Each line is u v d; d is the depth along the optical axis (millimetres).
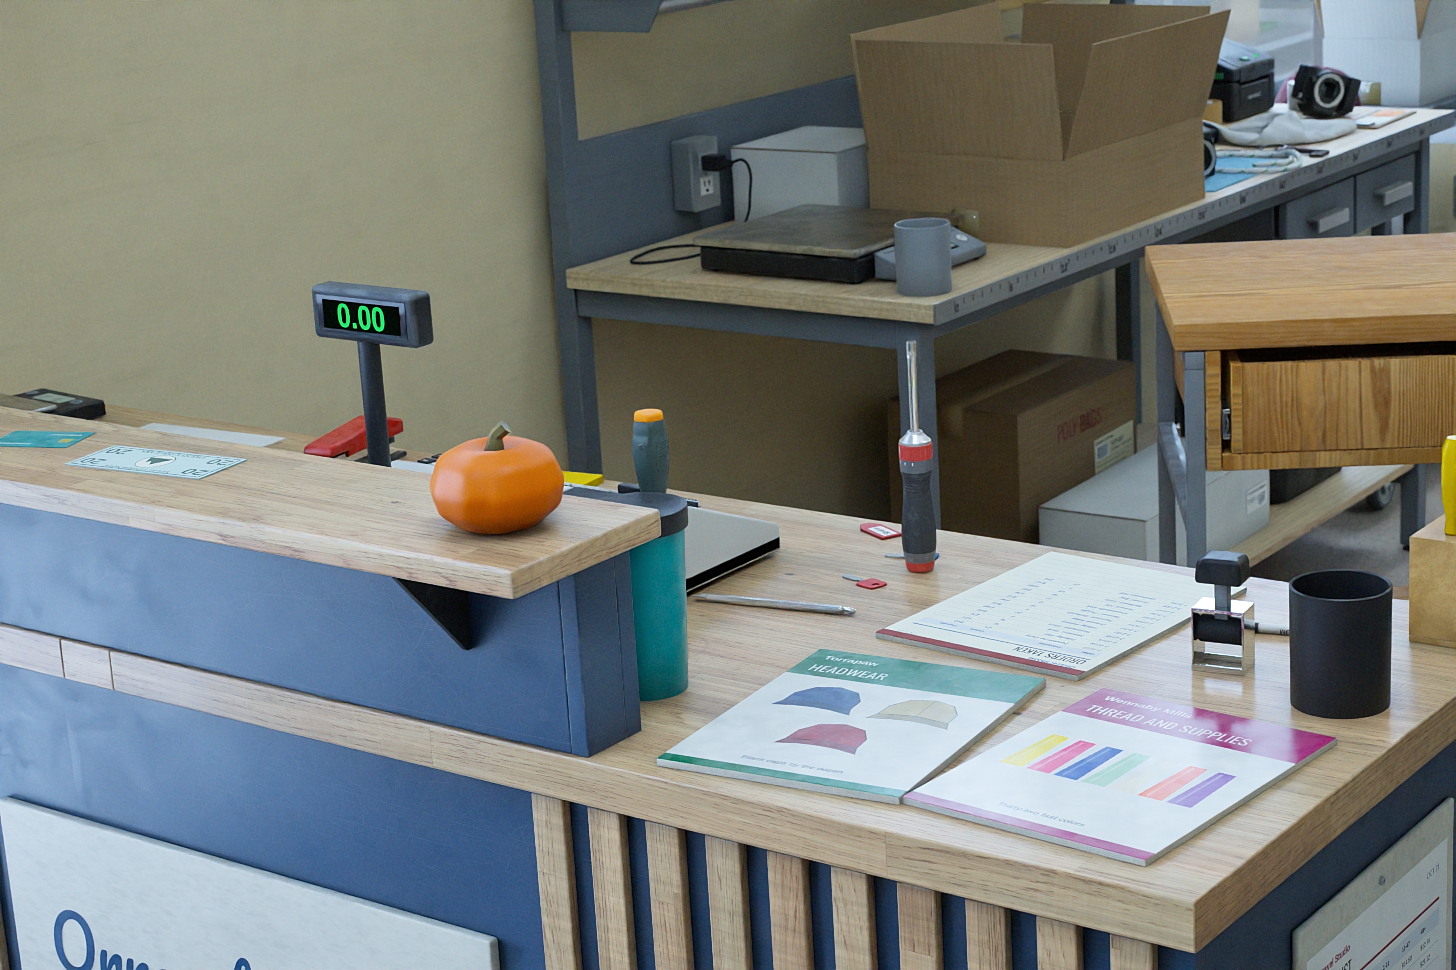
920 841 1993
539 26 4206
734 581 2611
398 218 4075
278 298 3896
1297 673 2188
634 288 4197
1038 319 5645
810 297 3997
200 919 2566
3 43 3458
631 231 4407
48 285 3560
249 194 3827
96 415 3401
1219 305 3367
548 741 2207
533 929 2311
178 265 3737
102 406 3406
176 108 3701
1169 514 3840
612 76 4440
